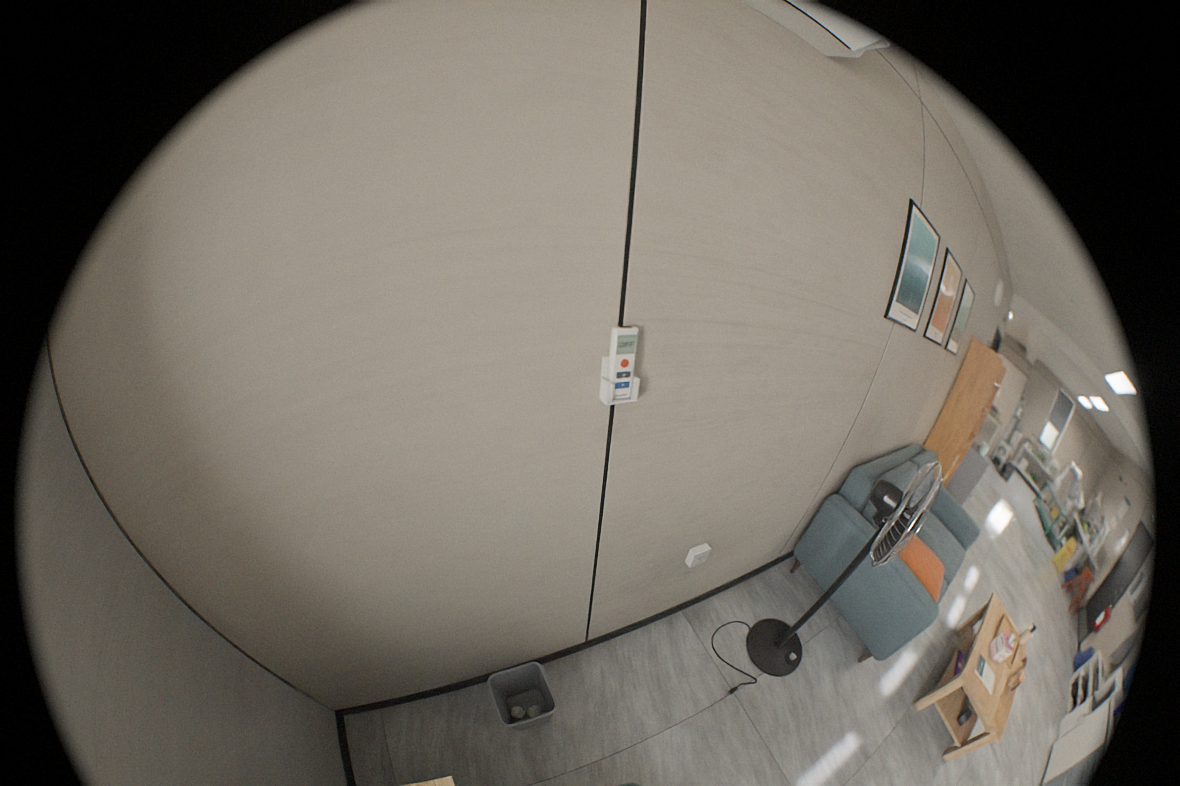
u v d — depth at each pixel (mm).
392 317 414
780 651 1487
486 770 1124
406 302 408
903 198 437
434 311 437
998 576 1795
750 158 367
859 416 1176
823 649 1515
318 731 937
